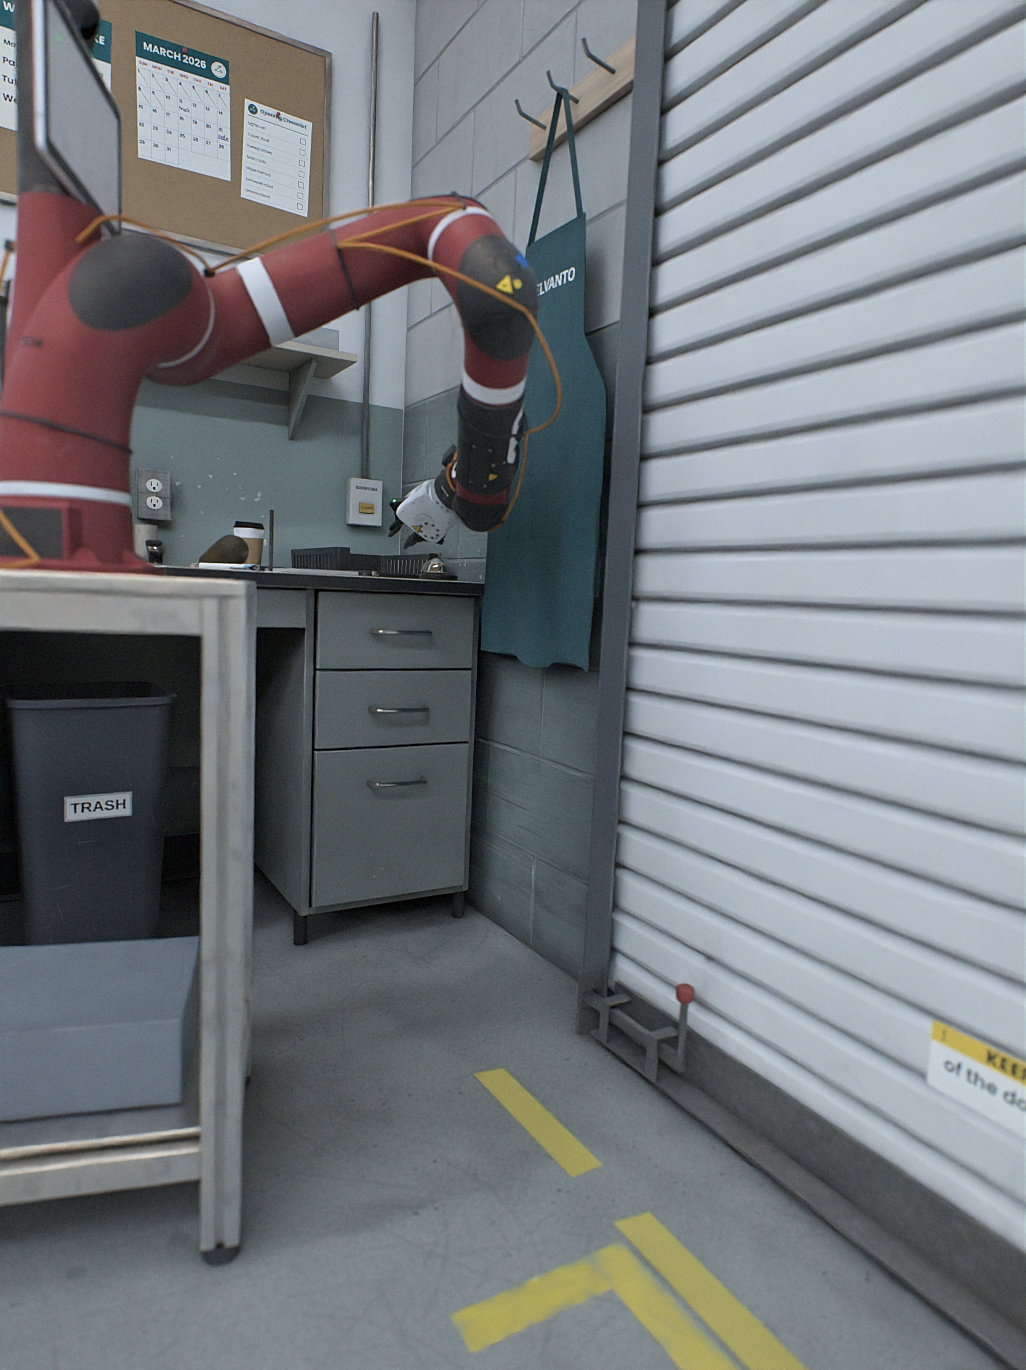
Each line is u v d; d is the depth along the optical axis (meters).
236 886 0.886
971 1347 0.874
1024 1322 0.869
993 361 0.884
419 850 1.842
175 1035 0.957
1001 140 0.873
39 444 0.892
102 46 1.858
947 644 0.934
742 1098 1.200
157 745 1.597
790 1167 1.109
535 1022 1.496
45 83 0.811
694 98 1.254
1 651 1.880
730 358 1.202
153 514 1.997
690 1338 0.867
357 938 1.817
